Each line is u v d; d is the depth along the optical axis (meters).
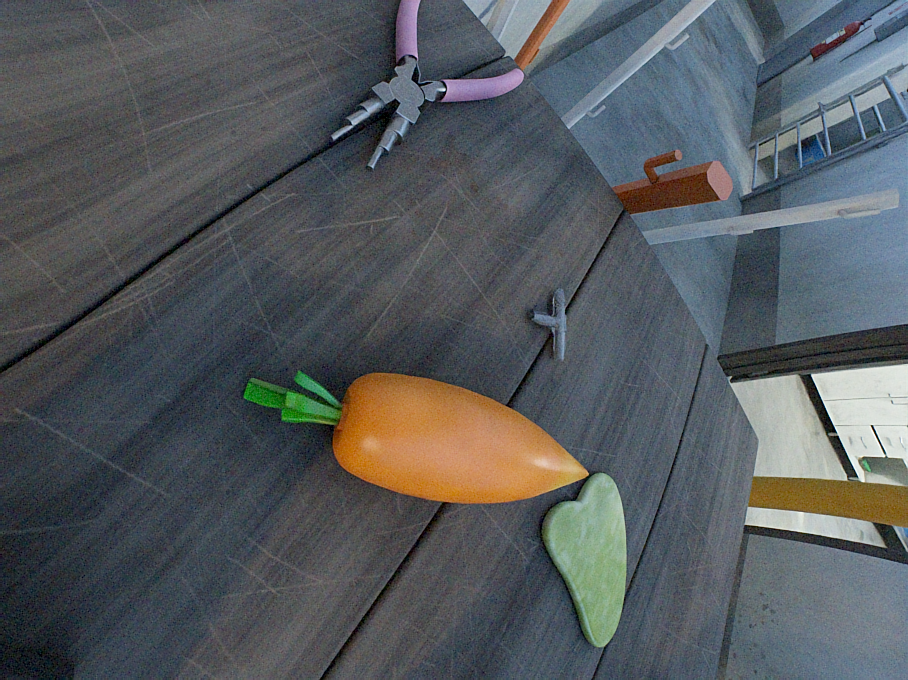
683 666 0.235
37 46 0.118
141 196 0.127
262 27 0.165
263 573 0.125
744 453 0.342
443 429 0.128
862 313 1.707
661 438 0.264
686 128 2.900
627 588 0.219
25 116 0.113
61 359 0.106
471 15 0.252
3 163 0.108
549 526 0.188
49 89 0.117
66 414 0.105
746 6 7.185
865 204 0.424
